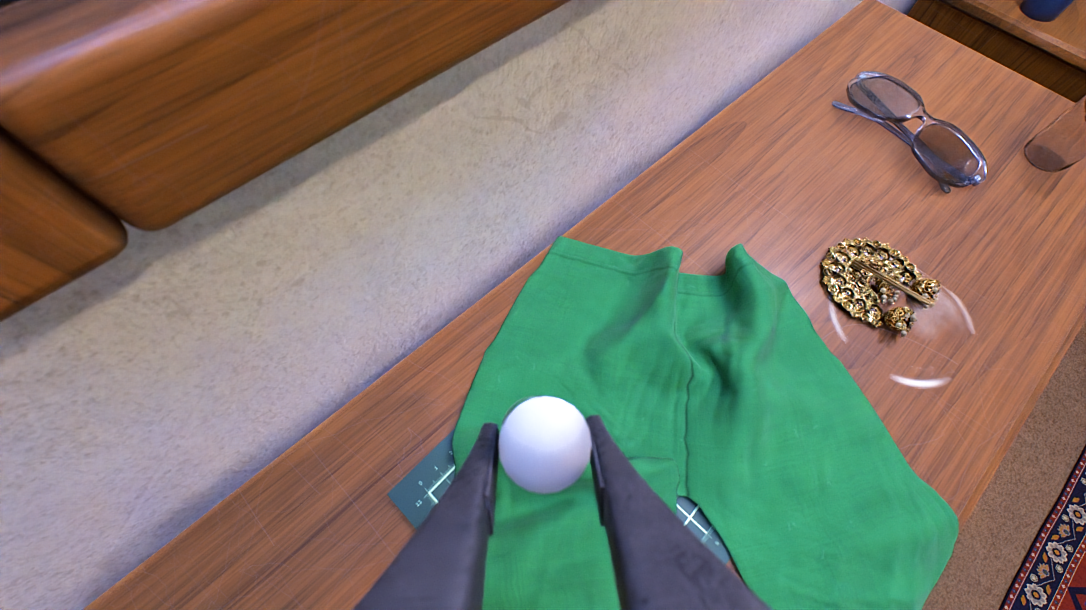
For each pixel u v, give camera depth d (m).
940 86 0.481
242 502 0.295
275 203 0.198
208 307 0.210
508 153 0.291
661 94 0.384
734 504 0.293
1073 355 1.330
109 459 0.230
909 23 0.526
